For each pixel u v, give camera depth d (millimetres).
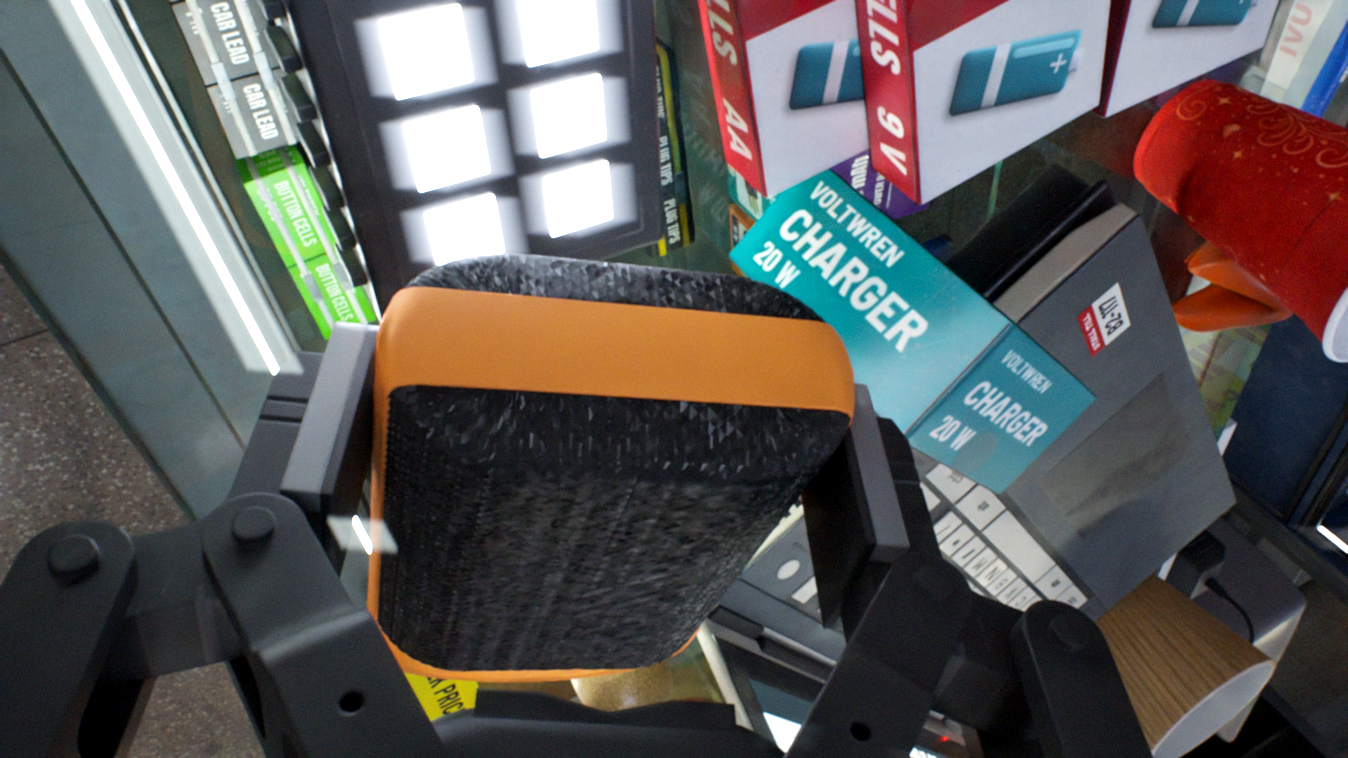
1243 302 511
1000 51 281
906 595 139
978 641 142
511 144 254
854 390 171
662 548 166
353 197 243
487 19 231
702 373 153
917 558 145
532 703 119
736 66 280
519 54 240
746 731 122
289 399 150
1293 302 379
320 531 138
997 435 310
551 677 256
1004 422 307
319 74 221
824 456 154
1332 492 1916
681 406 150
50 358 1210
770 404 153
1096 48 299
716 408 151
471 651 199
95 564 119
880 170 316
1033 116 304
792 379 157
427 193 251
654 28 255
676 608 190
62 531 121
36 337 1187
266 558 124
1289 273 373
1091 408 450
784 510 168
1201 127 402
